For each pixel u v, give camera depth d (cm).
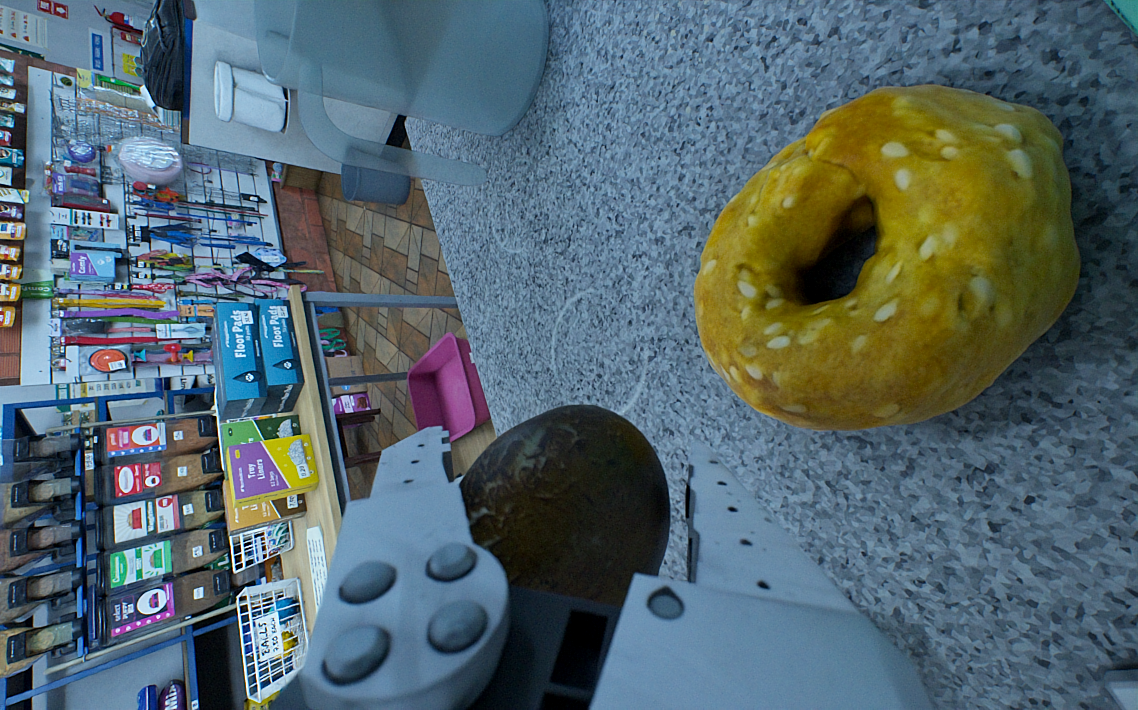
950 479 15.8
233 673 378.4
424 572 5.6
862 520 17.8
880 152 13.5
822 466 18.8
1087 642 13.6
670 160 23.4
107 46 454.9
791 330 14.9
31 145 263.8
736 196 17.0
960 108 12.9
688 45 22.3
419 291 240.0
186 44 169.2
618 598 9.9
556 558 9.1
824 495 18.8
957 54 15.1
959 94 13.3
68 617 219.4
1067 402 13.6
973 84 14.8
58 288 238.6
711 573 6.8
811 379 14.0
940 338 12.0
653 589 5.7
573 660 5.9
